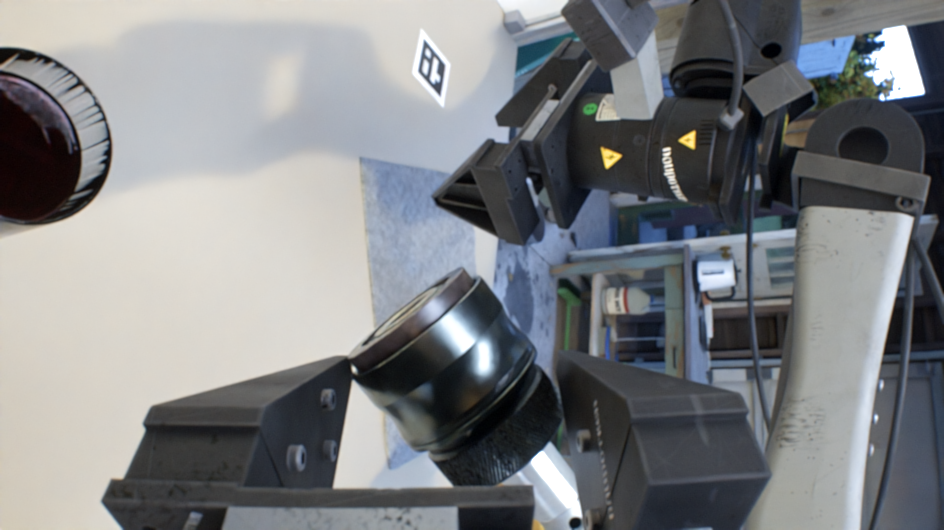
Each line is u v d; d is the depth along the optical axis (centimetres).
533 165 35.5
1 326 31.3
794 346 26.4
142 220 40.0
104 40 38.1
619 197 463.7
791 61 30.5
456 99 81.9
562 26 98.2
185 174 43.4
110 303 37.4
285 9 54.0
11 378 31.5
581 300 374.8
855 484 23.3
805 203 27.7
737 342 388.9
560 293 343.8
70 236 35.4
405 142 69.9
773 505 24.6
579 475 16.8
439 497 9.9
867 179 26.3
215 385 44.1
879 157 27.4
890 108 26.7
